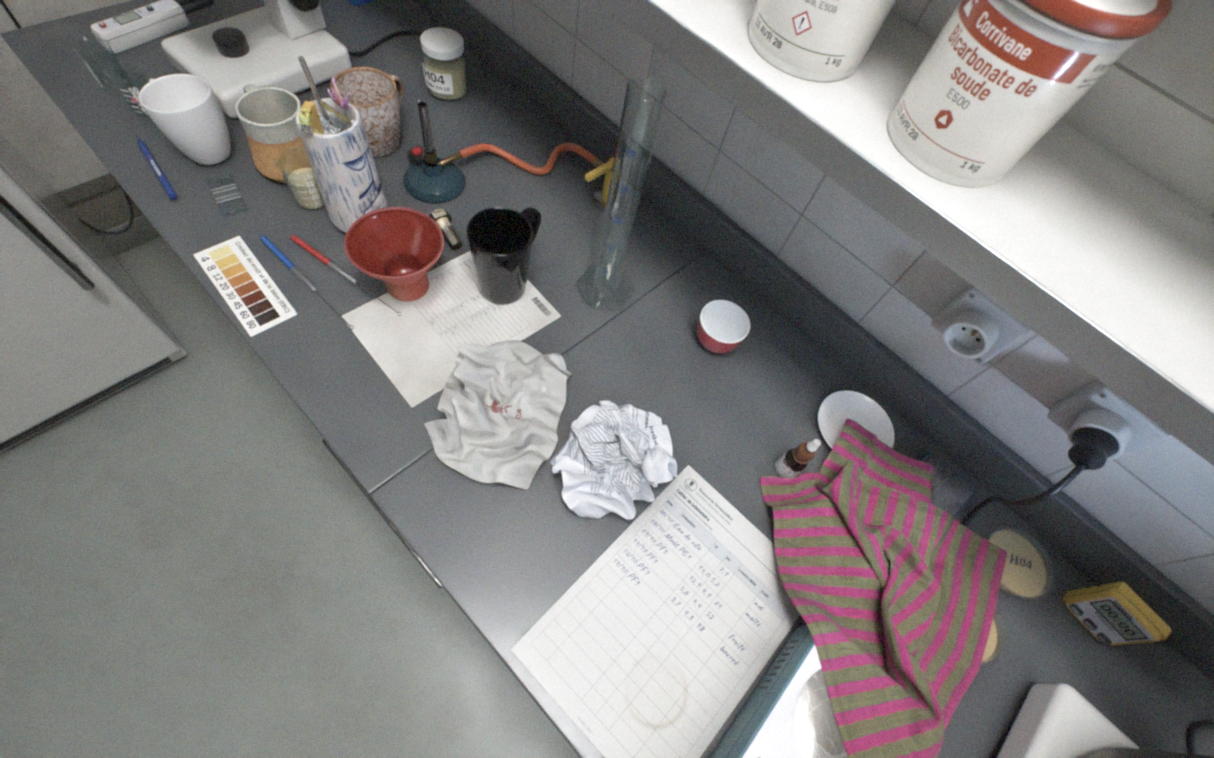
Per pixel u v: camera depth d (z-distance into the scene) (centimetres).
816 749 52.9
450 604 142.0
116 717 121.5
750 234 84.1
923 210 40.9
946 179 42.5
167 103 78.7
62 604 129.5
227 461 150.0
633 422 71.0
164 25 93.2
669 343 80.6
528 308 79.6
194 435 151.8
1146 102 45.6
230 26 90.4
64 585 131.3
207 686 126.5
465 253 82.5
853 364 81.5
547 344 77.3
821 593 64.2
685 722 58.2
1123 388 38.1
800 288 80.5
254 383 161.2
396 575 143.2
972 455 75.6
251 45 89.0
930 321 70.9
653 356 79.1
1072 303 38.7
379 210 72.3
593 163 87.7
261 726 124.6
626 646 60.8
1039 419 67.9
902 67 49.7
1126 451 59.5
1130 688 67.3
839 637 57.9
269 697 127.3
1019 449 72.2
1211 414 35.3
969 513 75.1
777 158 73.2
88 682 123.5
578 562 64.3
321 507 148.2
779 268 81.3
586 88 91.3
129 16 90.4
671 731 57.6
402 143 91.0
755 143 74.3
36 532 135.4
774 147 72.6
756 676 61.3
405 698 131.2
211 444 151.4
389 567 143.9
